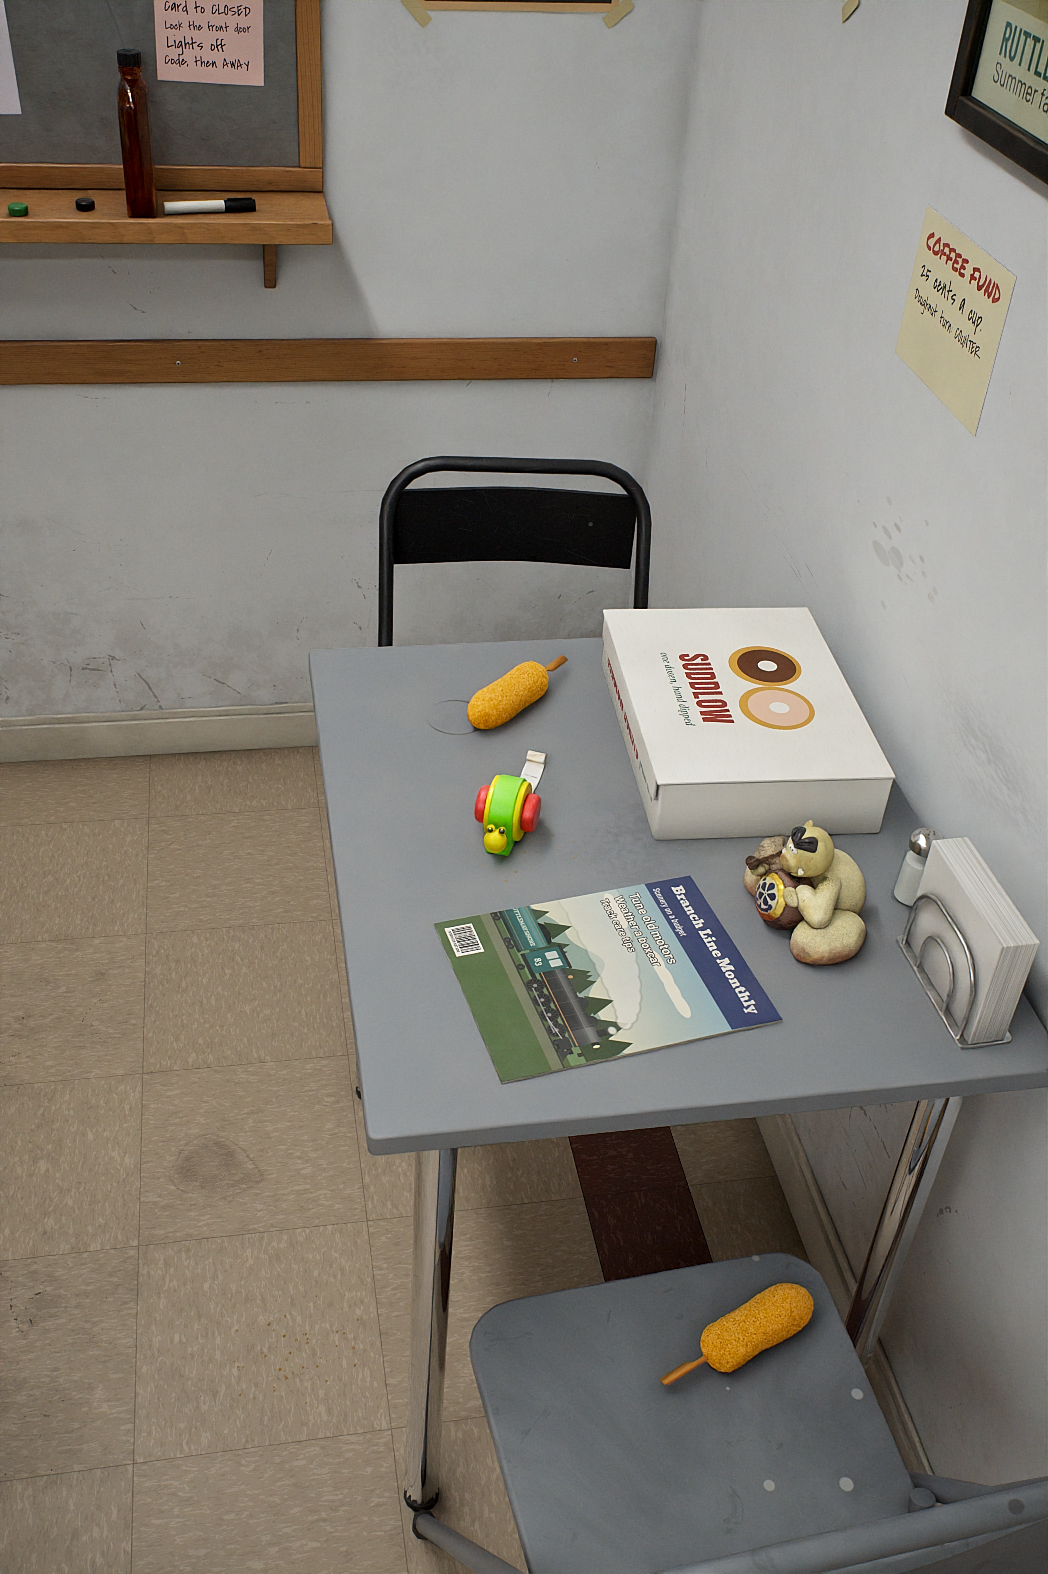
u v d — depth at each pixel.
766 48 2.011
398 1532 1.752
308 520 2.662
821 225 1.864
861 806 1.616
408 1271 2.027
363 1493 1.785
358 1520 1.760
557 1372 1.426
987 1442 1.613
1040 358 1.382
